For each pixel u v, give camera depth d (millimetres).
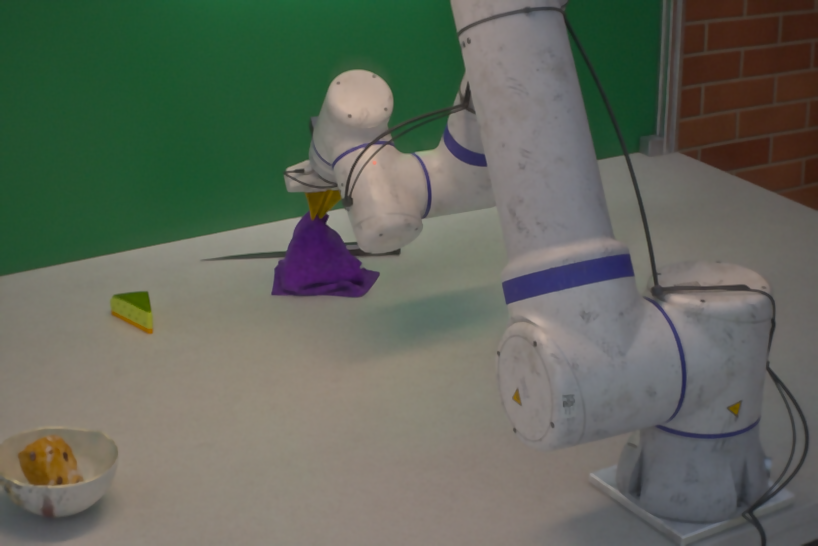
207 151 2876
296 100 2938
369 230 2313
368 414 2264
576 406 1805
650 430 1972
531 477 2095
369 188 2324
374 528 1973
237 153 2910
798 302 2647
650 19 3314
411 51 3033
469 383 2359
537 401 1841
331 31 2929
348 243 2834
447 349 2471
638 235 2941
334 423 2238
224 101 2861
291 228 2966
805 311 2611
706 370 1880
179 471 2104
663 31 3323
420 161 2367
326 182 2544
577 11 3207
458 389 2340
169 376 2375
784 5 3684
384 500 2038
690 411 1911
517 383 1878
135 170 2813
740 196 3152
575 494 2052
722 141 3719
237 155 2911
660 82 3365
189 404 2289
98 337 2504
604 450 2164
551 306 1837
